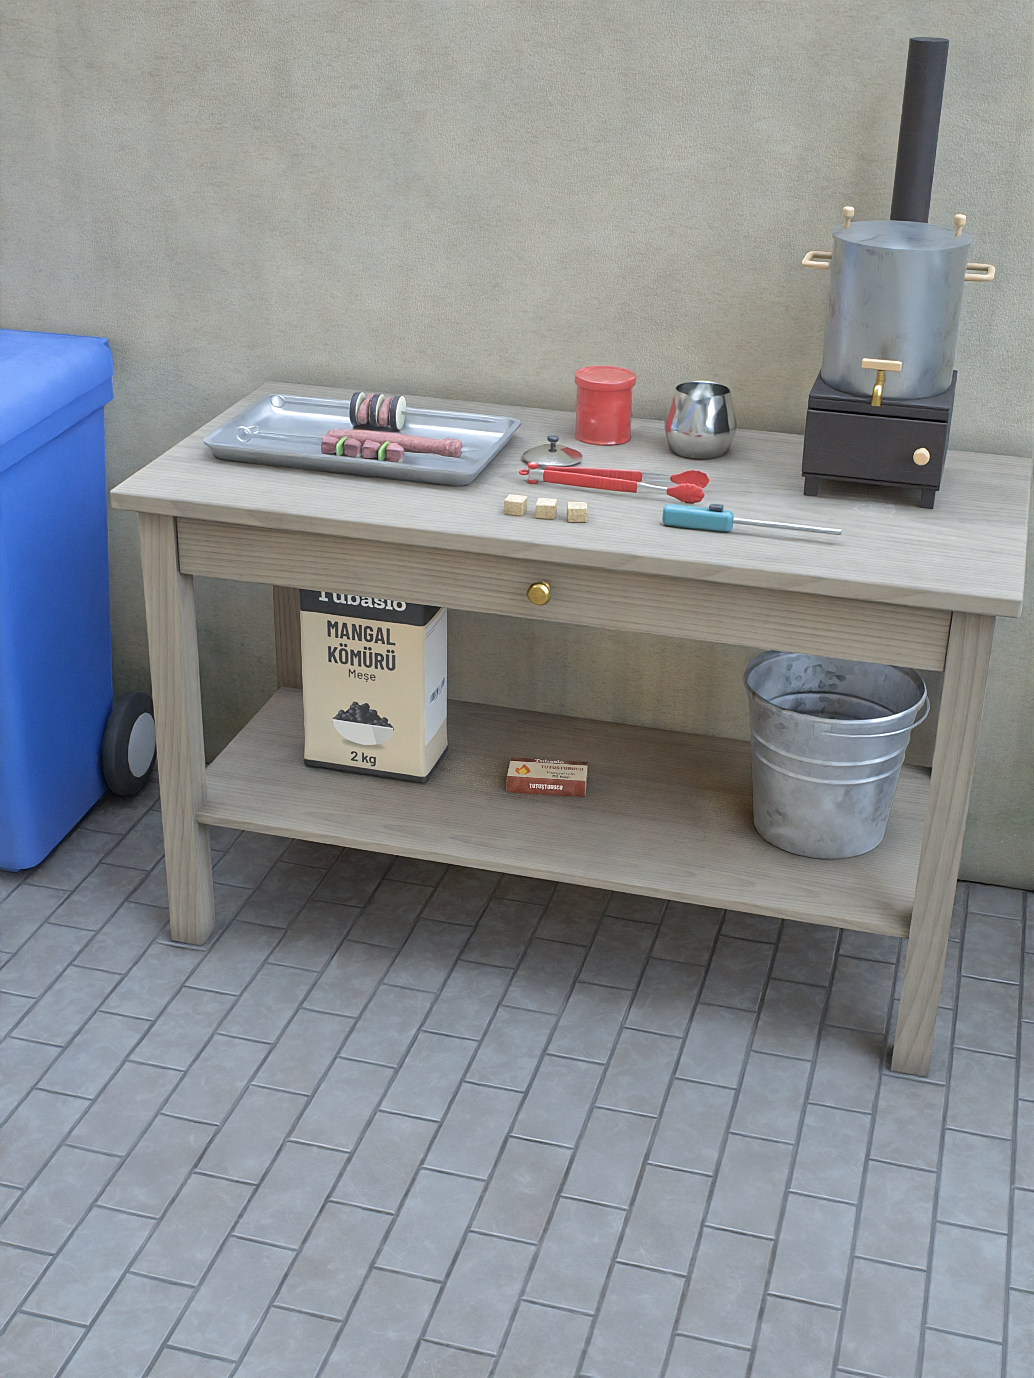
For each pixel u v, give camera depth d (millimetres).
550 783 2961
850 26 2680
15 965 2941
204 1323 2257
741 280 2883
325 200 3013
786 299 2876
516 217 2938
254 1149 2550
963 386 2859
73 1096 2647
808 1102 2666
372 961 2970
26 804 3100
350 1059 2737
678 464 2793
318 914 3093
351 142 2959
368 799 2947
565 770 2986
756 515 2597
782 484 2719
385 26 2864
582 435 2877
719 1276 2346
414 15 2845
